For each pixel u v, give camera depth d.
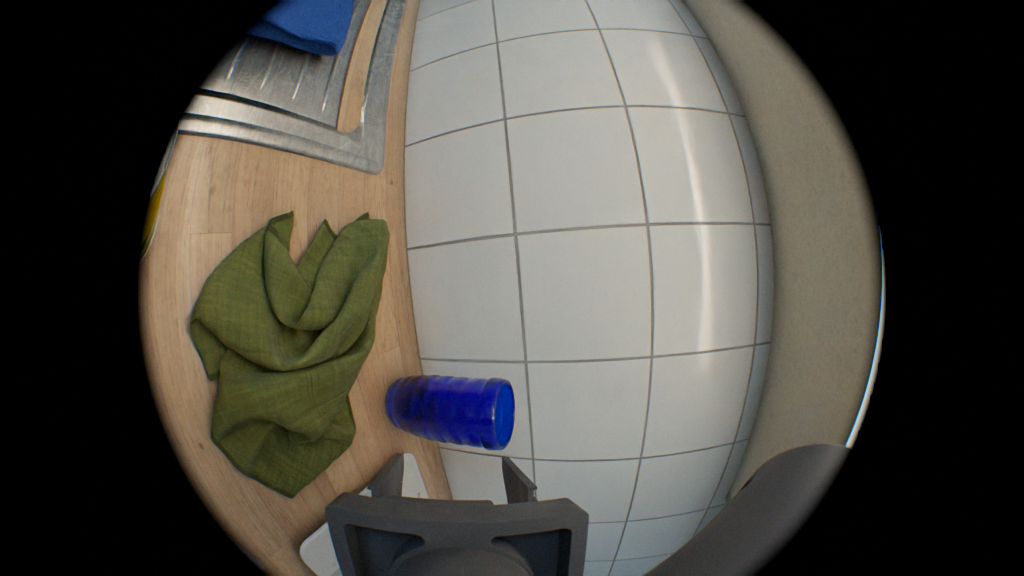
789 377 0.202
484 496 0.394
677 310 0.293
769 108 0.167
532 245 0.329
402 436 0.325
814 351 0.159
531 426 0.356
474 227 0.345
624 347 0.314
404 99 0.346
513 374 0.353
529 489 0.114
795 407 0.177
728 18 0.135
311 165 0.209
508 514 0.086
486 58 0.312
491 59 0.311
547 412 0.348
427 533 0.072
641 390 0.313
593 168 0.300
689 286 0.286
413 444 0.344
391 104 0.319
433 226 0.359
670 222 0.284
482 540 0.075
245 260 0.140
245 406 0.117
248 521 0.086
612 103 0.281
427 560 0.062
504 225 0.335
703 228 0.274
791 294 0.210
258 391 0.130
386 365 0.318
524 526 0.080
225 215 0.125
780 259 0.230
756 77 0.161
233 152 0.119
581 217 0.311
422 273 0.371
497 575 0.057
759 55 0.130
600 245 0.309
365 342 0.242
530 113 0.309
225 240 0.127
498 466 0.378
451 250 0.356
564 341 0.332
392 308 0.339
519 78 0.306
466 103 0.328
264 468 0.129
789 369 0.205
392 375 0.326
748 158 0.240
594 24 0.263
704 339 0.286
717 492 0.289
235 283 0.128
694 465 0.299
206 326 0.100
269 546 0.090
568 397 0.338
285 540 0.111
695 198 0.272
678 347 0.296
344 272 0.242
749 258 0.259
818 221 0.144
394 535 0.079
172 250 0.077
